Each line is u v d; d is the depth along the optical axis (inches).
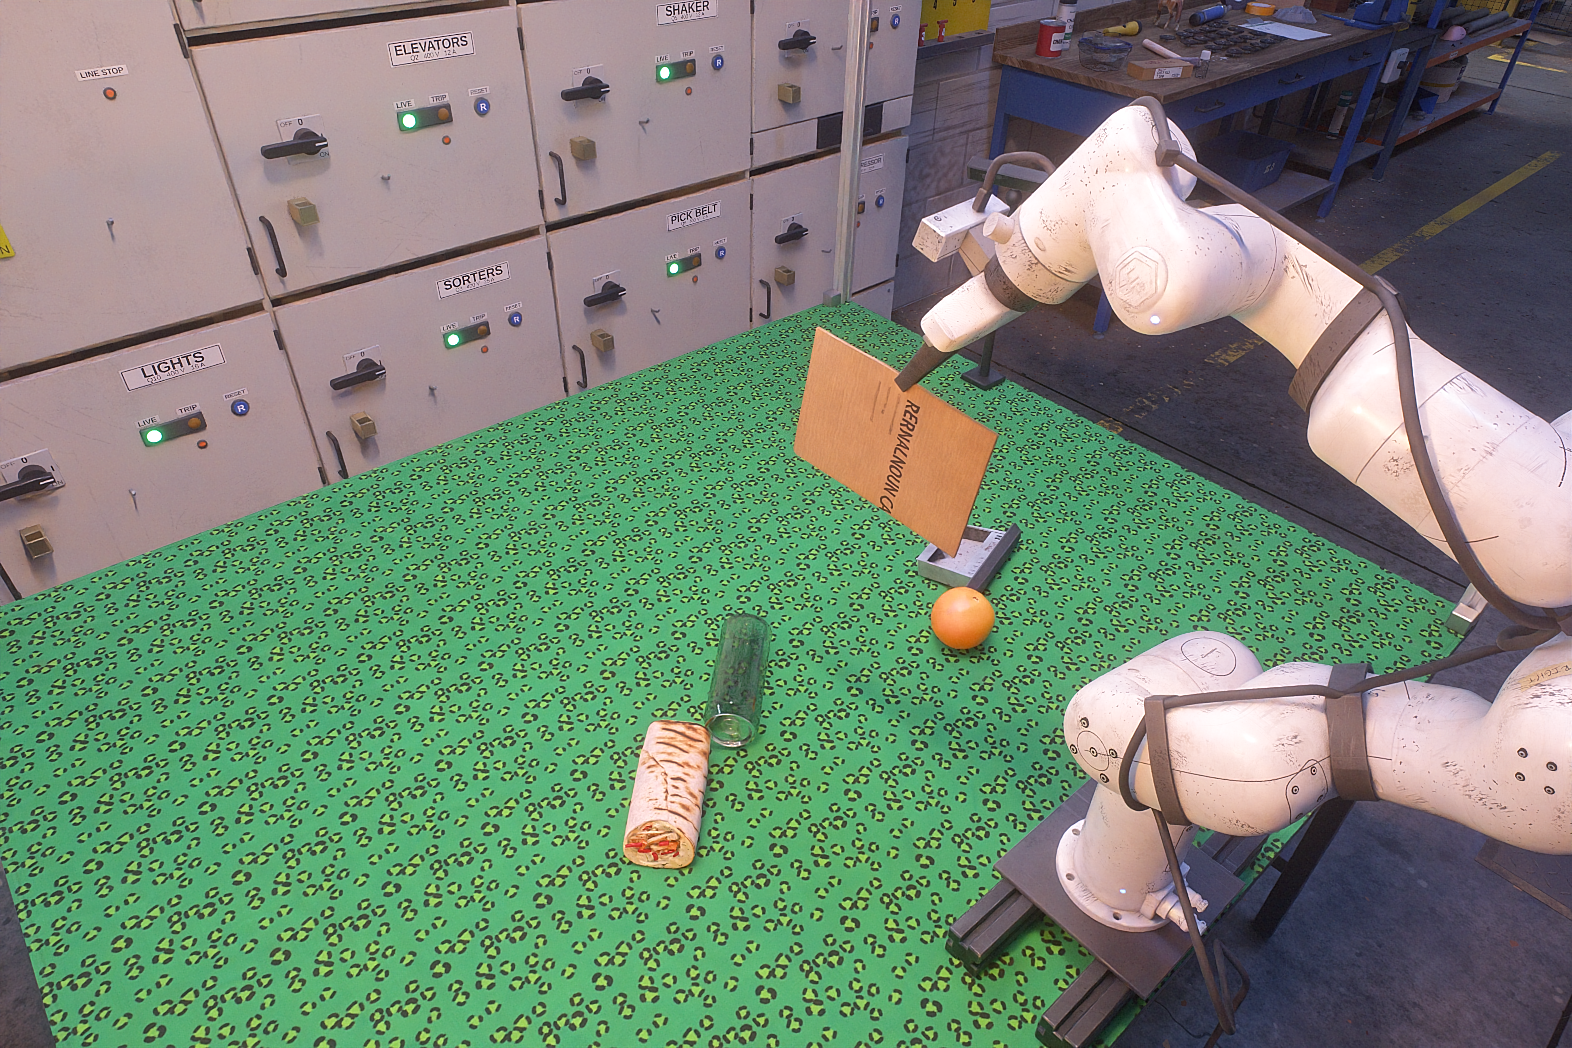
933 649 51.40
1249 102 145.57
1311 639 52.82
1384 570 57.54
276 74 66.90
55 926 38.21
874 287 121.74
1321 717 26.78
